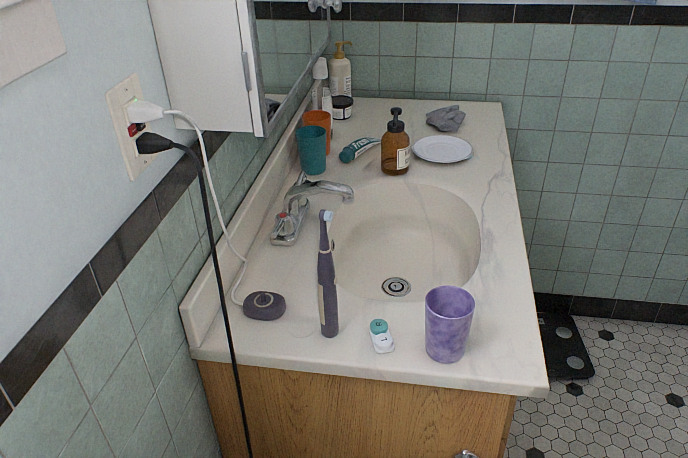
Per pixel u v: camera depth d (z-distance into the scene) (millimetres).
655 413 1711
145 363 740
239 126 767
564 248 1910
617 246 1870
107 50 616
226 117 762
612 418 1700
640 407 1730
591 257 1913
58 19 534
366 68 1658
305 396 907
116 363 666
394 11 1548
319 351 850
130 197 684
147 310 731
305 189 1077
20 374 502
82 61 574
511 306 921
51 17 502
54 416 559
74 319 573
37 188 522
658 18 1450
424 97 1681
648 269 1903
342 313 918
